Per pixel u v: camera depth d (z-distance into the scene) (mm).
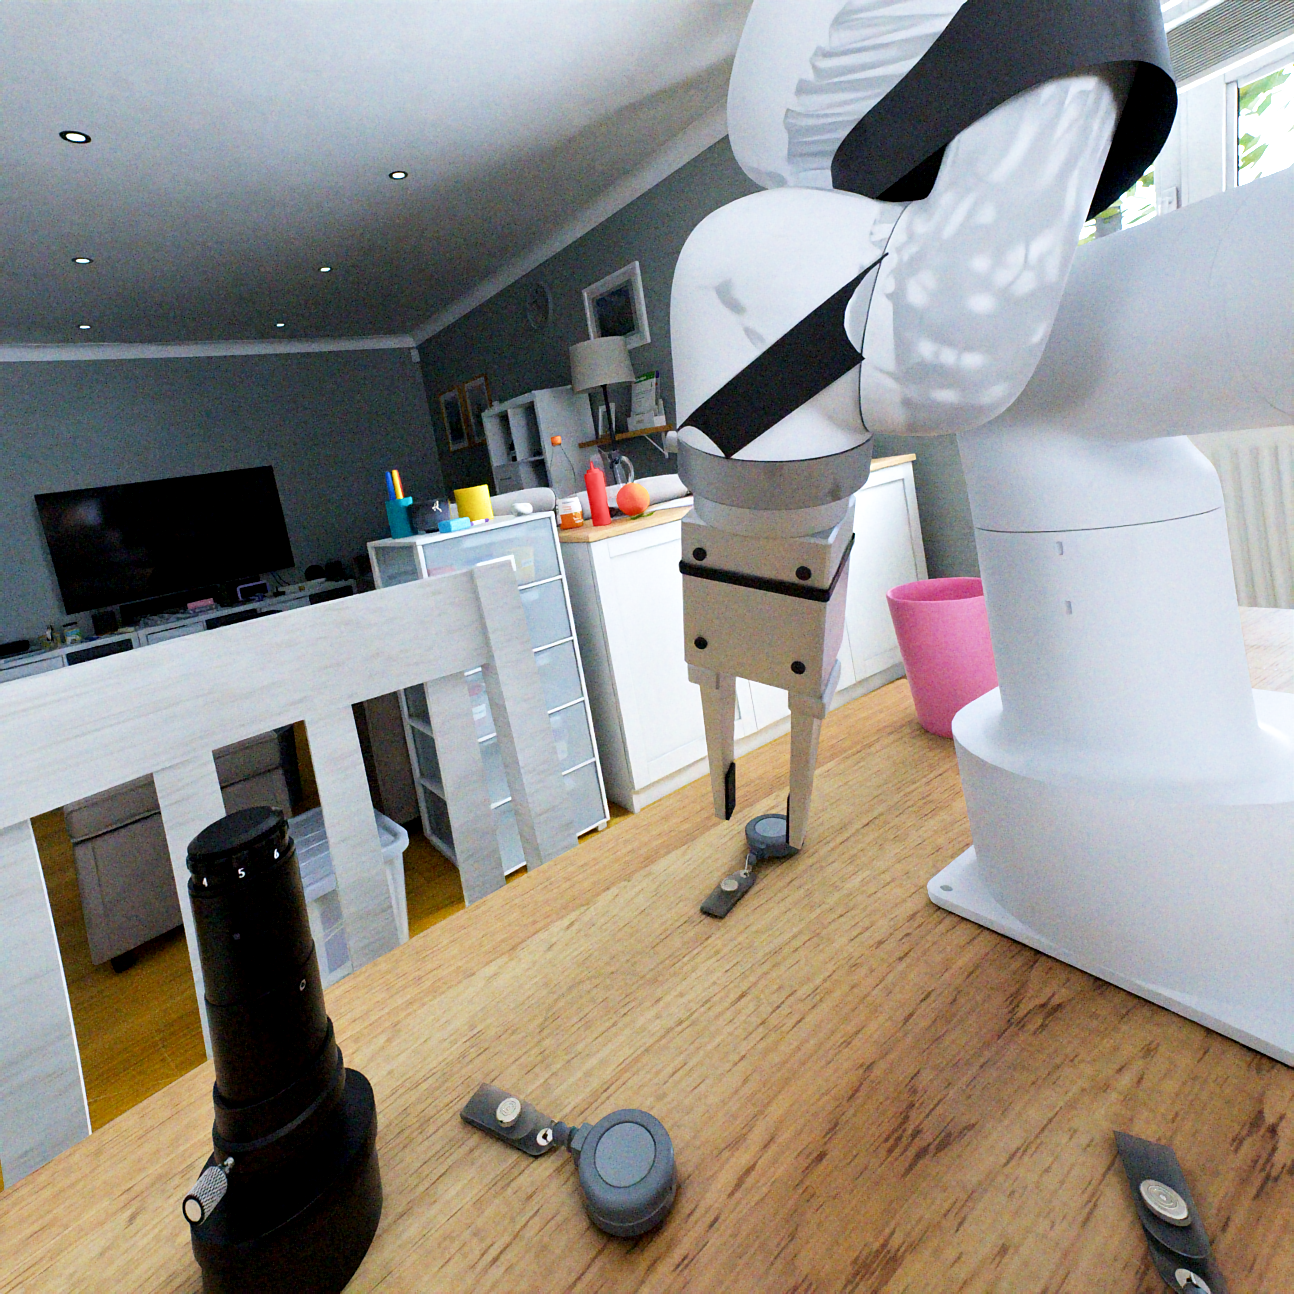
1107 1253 229
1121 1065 279
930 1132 262
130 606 5391
